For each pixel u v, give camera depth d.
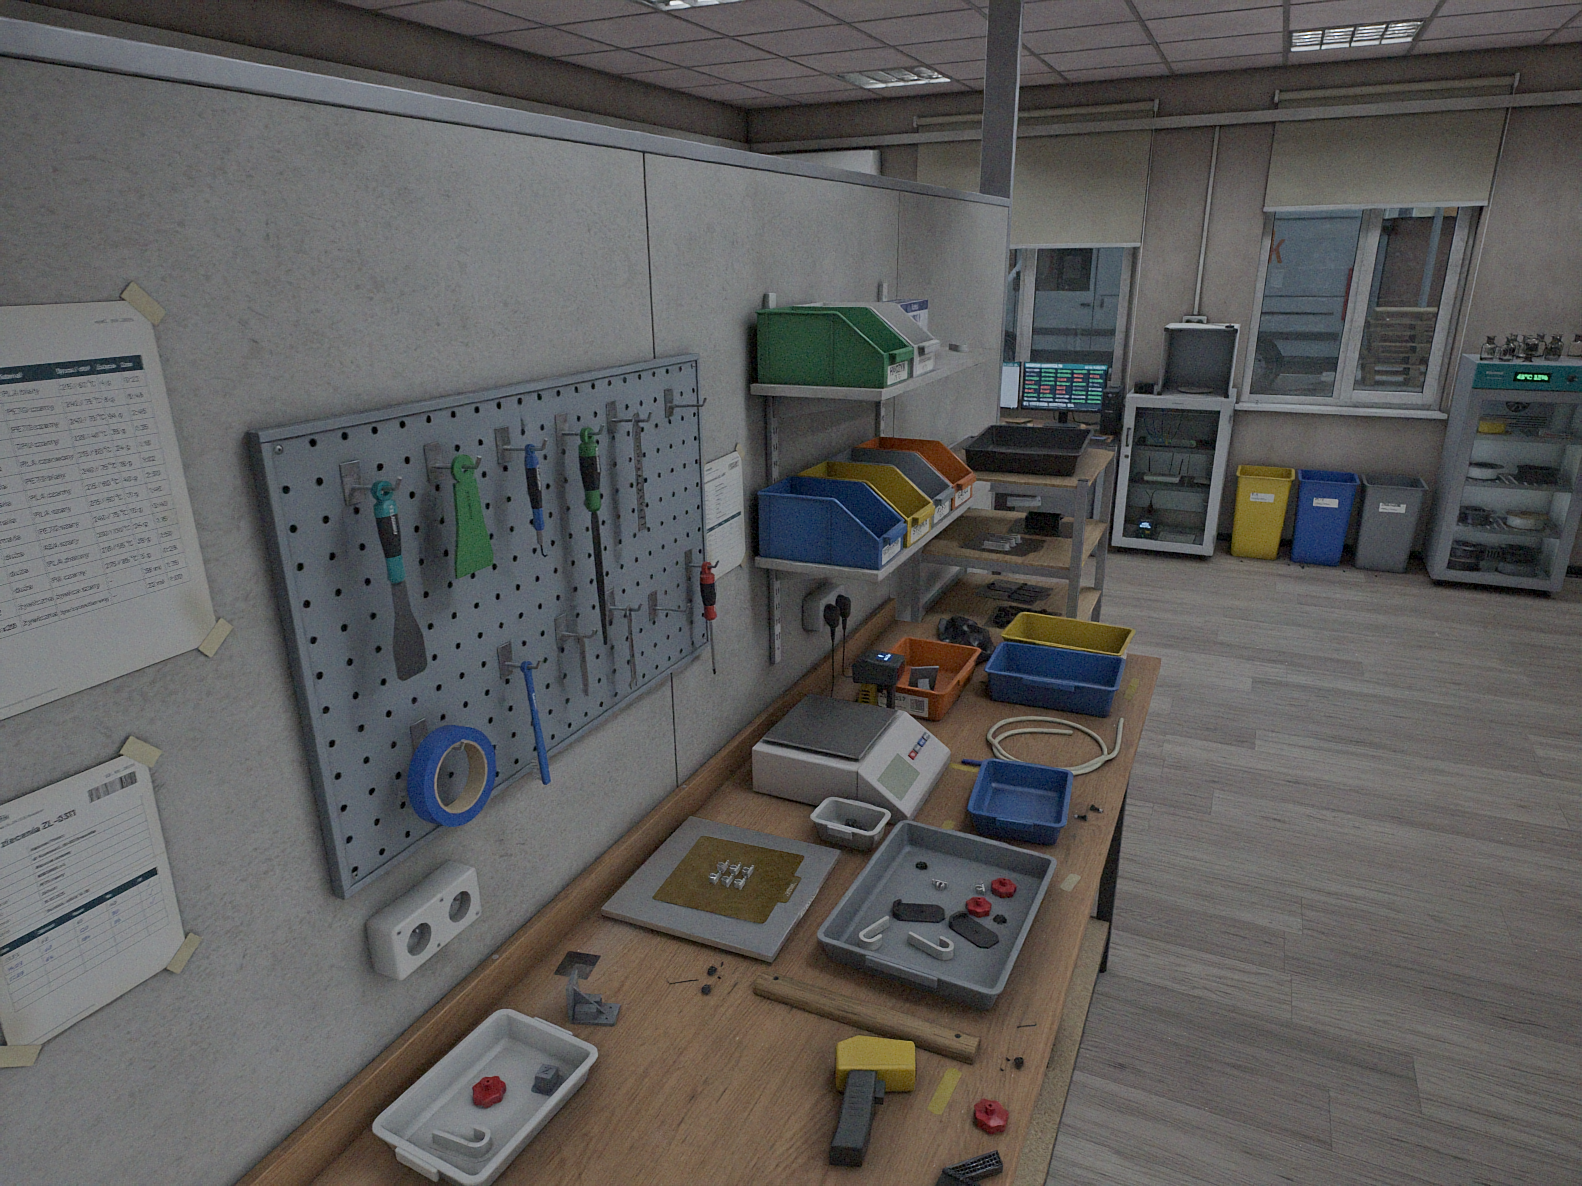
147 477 0.828
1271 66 5.705
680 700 1.706
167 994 0.907
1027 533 2.809
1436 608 5.319
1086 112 6.143
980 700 2.192
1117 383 6.659
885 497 2.048
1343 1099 2.263
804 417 2.020
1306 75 5.655
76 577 0.787
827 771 1.741
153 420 0.826
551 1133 1.123
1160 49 5.174
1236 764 3.739
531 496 1.190
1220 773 3.676
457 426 1.122
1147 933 2.821
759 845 1.633
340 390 0.992
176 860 0.898
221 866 0.940
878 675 1.985
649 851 1.636
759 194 1.725
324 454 0.966
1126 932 2.827
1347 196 5.730
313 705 0.989
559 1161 1.088
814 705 1.934
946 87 6.276
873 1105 1.123
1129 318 6.526
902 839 1.638
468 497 1.091
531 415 1.234
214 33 3.584
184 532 0.863
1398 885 3.018
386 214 1.015
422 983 1.213
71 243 0.754
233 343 0.883
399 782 1.113
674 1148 1.102
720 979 1.358
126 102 0.776
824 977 1.359
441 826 1.180
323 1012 1.077
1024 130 6.331
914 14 4.342
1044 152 6.344
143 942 0.876
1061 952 1.401
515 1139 1.068
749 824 1.727
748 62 5.374
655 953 1.410
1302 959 2.710
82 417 0.776
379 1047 1.161
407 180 1.033
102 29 3.214
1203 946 2.766
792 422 1.971
